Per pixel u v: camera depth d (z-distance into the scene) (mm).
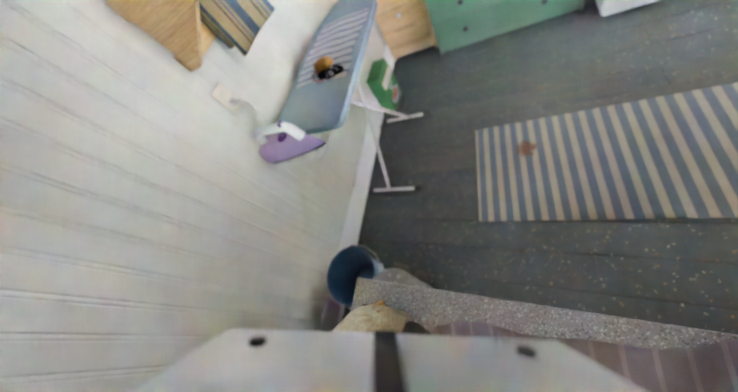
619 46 1440
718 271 898
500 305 411
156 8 681
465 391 68
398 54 2336
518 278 1169
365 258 1488
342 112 927
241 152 1026
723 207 957
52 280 594
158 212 777
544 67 1610
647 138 1171
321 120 966
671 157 1098
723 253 911
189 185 855
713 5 1303
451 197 1509
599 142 1259
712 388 282
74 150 636
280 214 1176
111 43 708
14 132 561
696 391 287
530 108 1528
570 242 1138
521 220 1266
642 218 1053
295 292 1225
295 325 1213
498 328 397
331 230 1489
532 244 1204
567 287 1072
